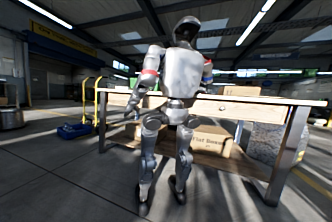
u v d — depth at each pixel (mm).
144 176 527
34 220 487
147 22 3570
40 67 5205
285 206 641
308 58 5255
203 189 720
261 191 712
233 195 690
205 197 662
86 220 501
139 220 516
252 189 749
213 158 845
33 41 2924
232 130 2221
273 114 597
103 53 5442
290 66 5499
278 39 3987
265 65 5824
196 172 880
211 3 2557
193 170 902
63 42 3815
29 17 3020
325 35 3698
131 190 674
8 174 728
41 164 845
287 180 863
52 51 3484
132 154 1076
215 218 549
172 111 486
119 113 3189
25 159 889
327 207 654
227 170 712
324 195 741
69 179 723
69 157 957
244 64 6127
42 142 1184
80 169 821
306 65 5303
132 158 1009
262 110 612
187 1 2667
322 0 2419
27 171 765
